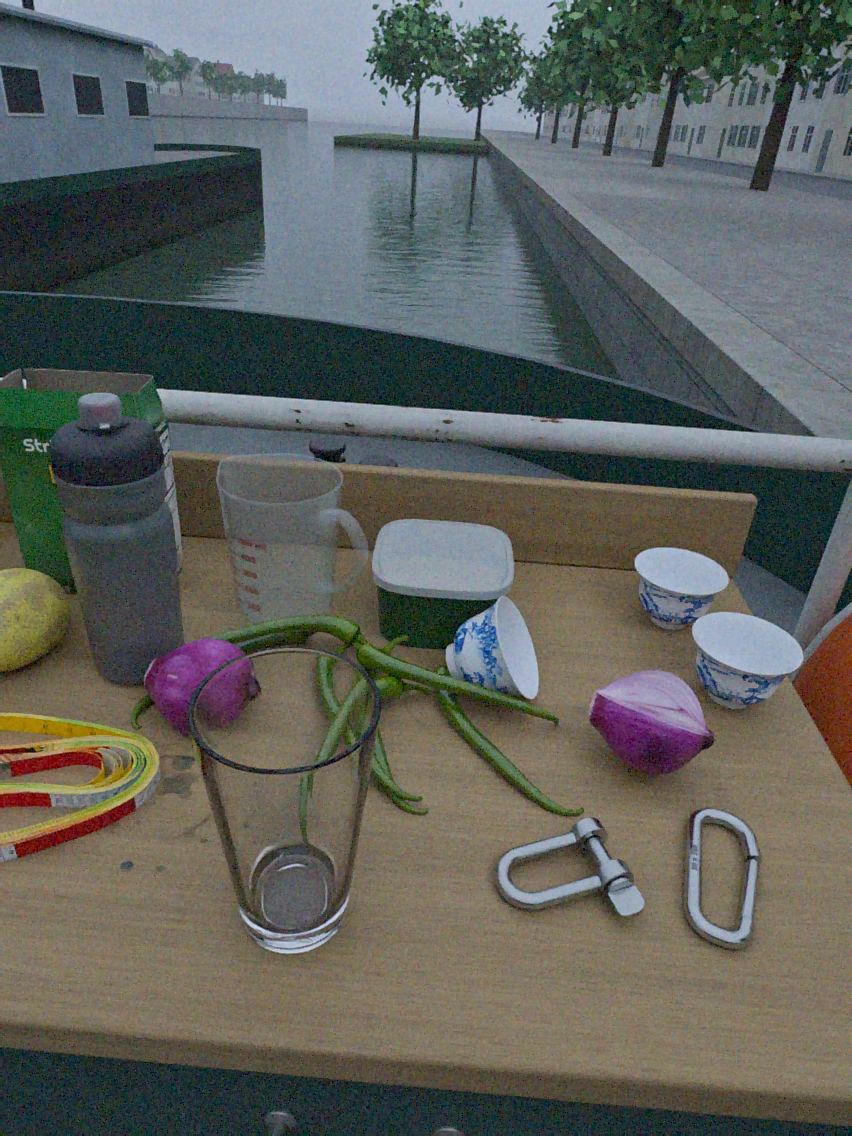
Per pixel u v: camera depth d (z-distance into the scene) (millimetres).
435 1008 383
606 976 403
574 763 538
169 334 3649
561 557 775
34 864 442
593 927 427
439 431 756
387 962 403
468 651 564
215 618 666
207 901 428
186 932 411
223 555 761
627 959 412
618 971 406
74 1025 368
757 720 589
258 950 405
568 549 770
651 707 529
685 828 493
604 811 501
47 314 3641
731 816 491
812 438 755
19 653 561
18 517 646
